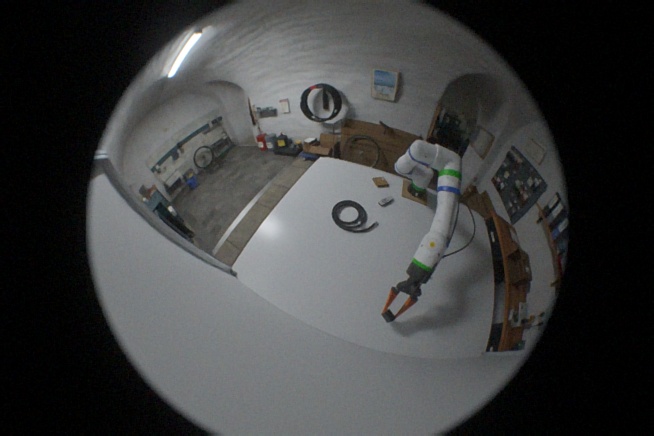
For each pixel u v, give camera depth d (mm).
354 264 728
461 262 666
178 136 1858
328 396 97
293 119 2485
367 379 172
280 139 2659
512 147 600
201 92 1639
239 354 118
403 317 546
